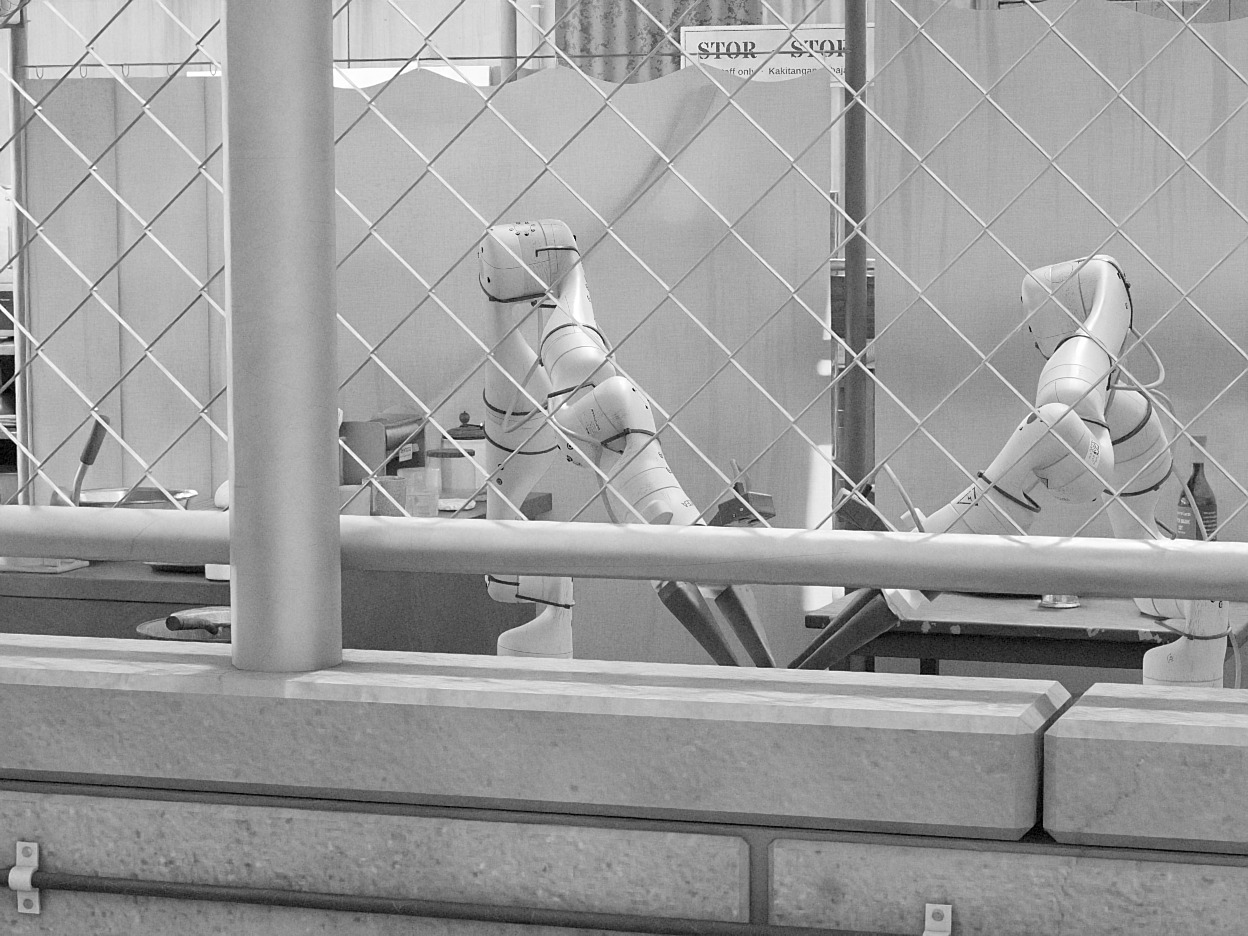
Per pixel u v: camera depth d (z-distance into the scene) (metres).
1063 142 6.529
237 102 1.300
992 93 6.553
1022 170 6.552
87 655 1.364
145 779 1.312
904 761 1.207
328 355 1.318
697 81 6.784
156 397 7.219
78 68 12.449
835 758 1.215
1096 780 1.184
